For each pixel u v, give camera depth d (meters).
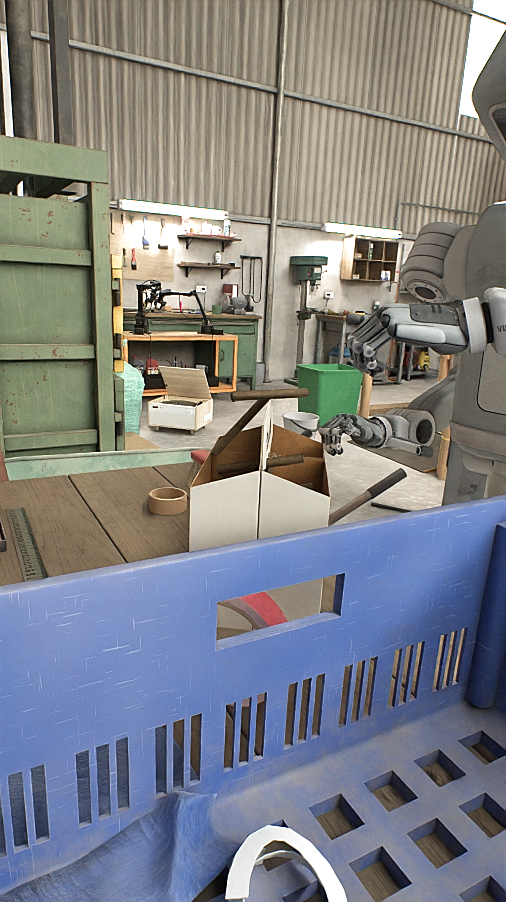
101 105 5.710
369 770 0.406
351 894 0.322
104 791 0.390
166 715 0.335
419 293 0.780
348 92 6.921
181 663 0.329
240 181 6.580
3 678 0.281
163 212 6.159
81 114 5.665
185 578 0.314
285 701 0.378
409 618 0.414
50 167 1.854
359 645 0.397
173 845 0.326
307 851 0.323
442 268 0.732
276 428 0.724
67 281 2.028
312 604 0.571
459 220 8.230
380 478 3.763
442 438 3.796
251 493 0.542
